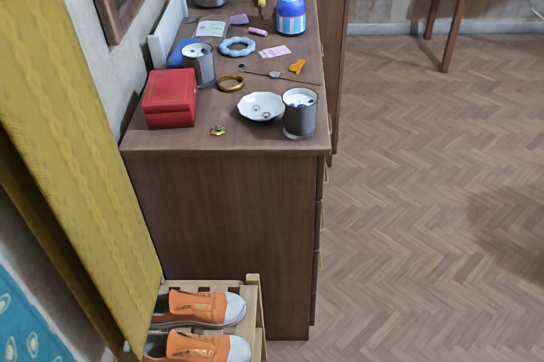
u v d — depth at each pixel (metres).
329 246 1.961
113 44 0.975
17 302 0.519
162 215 1.161
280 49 1.308
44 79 0.557
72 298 0.820
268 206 1.132
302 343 1.639
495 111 2.675
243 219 1.168
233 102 1.112
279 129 1.028
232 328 1.366
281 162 1.026
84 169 0.663
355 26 3.393
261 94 1.098
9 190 0.556
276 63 1.249
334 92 2.020
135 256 0.875
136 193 1.104
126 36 1.094
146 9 1.246
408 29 3.405
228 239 1.228
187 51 1.148
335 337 1.654
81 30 0.860
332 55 1.891
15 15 0.499
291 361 1.591
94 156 0.696
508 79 2.934
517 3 3.267
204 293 1.118
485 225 2.032
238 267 1.322
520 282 1.811
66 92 0.611
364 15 3.343
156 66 1.226
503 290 1.785
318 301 1.764
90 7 0.899
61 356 0.617
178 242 1.240
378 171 2.308
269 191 1.093
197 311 1.076
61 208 0.596
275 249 1.258
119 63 1.049
